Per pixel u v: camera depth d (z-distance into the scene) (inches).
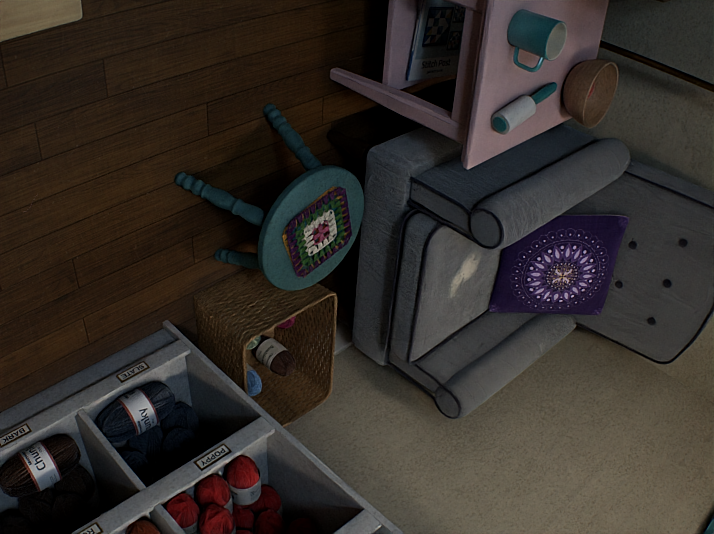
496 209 57.46
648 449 74.01
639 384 82.26
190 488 55.37
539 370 83.99
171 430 64.68
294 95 65.30
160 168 58.44
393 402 79.29
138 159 56.35
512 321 80.01
